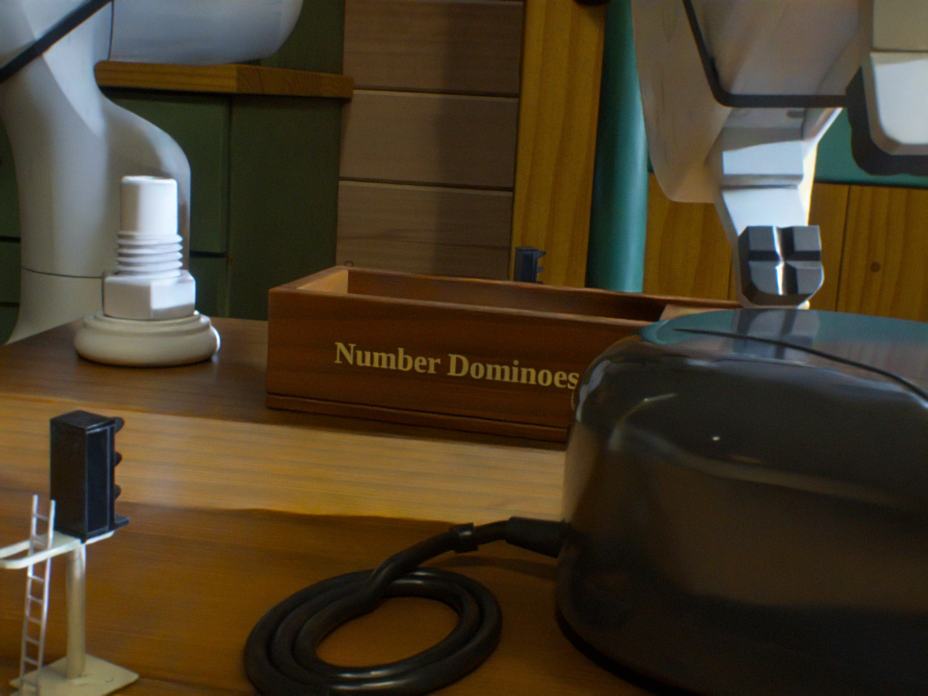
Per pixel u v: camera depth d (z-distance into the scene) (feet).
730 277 4.287
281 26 2.630
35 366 1.485
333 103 5.072
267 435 1.242
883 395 0.670
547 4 4.074
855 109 0.725
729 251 4.261
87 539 0.685
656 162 1.174
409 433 1.278
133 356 1.492
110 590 0.845
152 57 2.610
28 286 2.609
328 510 1.029
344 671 0.714
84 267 2.541
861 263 4.290
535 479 1.144
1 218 4.051
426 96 5.146
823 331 0.821
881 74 0.694
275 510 1.023
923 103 0.690
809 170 1.442
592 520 0.756
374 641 0.788
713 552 0.692
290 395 1.337
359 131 5.220
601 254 2.097
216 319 1.845
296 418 1.313
